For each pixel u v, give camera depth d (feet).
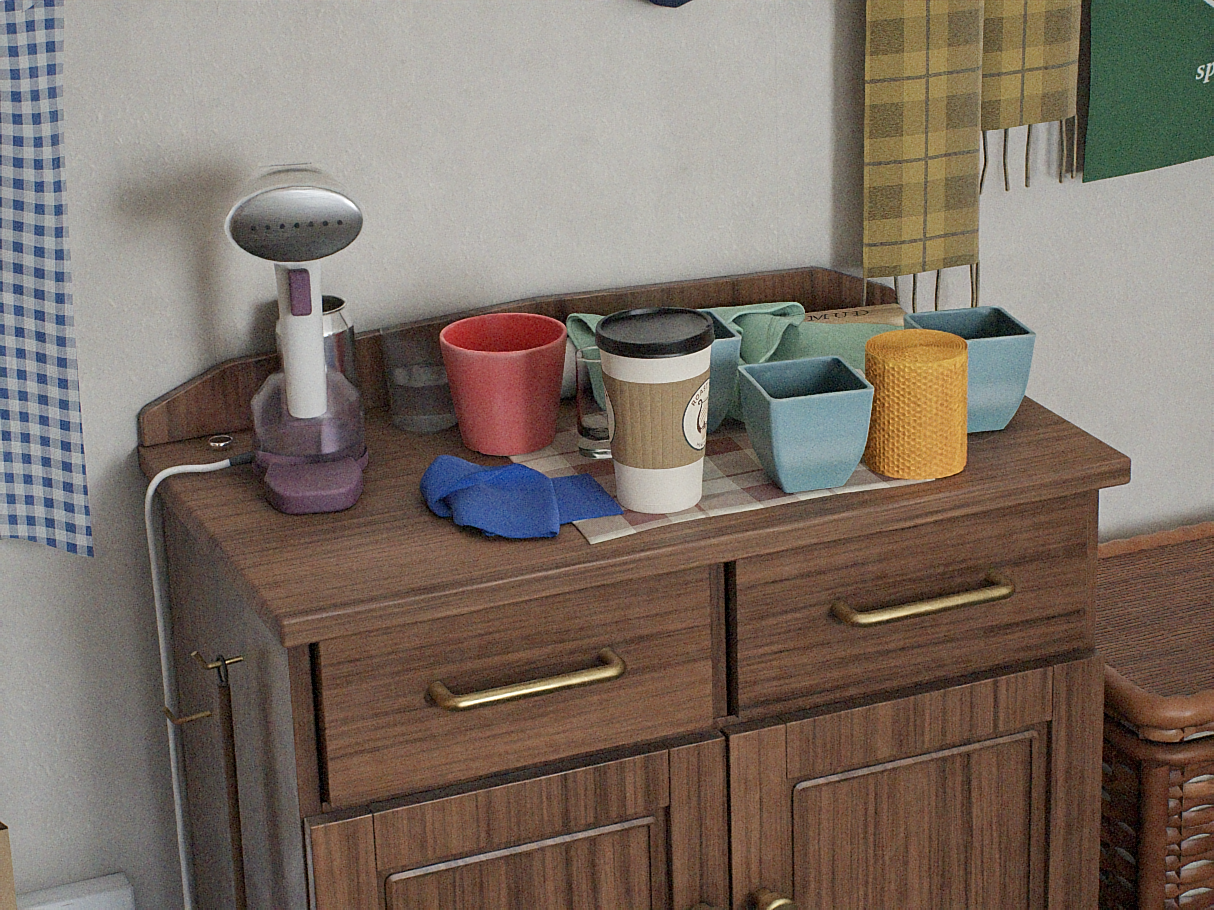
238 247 7.751
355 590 7.532
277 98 8.390
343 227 7.756
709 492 8.058
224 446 8.459
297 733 7.602
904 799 8.360
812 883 8.328
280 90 8.386
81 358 8.409
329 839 7.662
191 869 9.050
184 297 8.469
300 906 7.831
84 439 8.488
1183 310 9.809
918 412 8.031
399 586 7.546
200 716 8.412
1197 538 9.776
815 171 9.121
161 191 8.345
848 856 8.347
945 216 9.112
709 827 8.104
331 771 7.614
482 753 7.768
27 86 7.777
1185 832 8.836
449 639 7.625
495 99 8.643
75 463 8.170
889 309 9.062
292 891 7.885
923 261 9.125
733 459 8.281
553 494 7.987
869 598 8.082
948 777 8.394
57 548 8.267
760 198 9.077
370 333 8.680
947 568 8.149
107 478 8.551
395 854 7.752
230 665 8.108
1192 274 9.778
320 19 8.366
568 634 7.755
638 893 8.114
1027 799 8.527
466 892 7.902
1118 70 9.224
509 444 8.329
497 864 7.912
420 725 7.671
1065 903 8.666
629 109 8.817
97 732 8.789
